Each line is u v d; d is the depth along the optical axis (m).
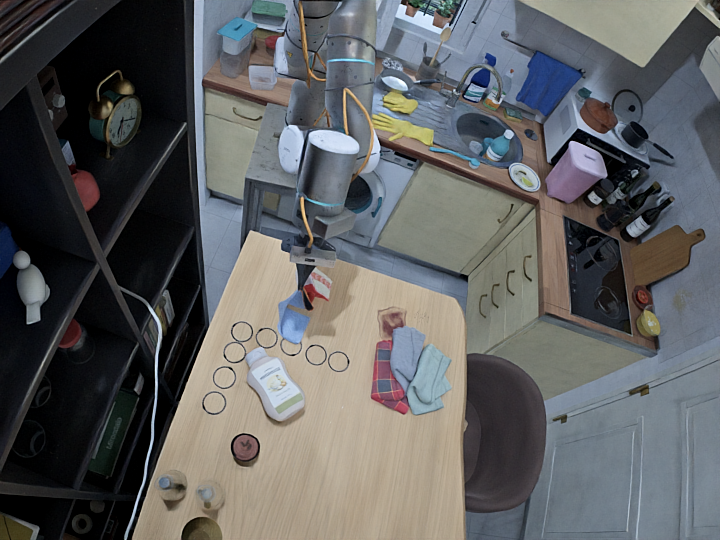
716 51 1.135
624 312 1.710
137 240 1.031
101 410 0.825
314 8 0.912
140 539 0.797
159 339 0.981
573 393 2.137
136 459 1.360
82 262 0.607
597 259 1.817
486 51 1.967
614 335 1.637
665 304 1.698
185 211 1.044
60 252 0.604
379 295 1.252
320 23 0.973
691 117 1.786
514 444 1.281
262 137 1.516
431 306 1.282
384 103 1.908
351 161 0.796
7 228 0.530
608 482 1.621
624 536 1.398
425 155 1.828
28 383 0.505
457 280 2.691
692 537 1.118
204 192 2.348
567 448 1.994
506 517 2.046
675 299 1.648
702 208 1.615
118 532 1.227
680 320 1.587
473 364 1.341
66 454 0.761
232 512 0.880
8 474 0.541
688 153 1.767
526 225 2.001
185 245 1.066
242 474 0.926
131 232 1.037
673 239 1.702
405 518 0.971
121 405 1.093
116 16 0.611
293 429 1.007
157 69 0.695
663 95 1.888
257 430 0.983
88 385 0.840
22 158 0.429
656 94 1.897
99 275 0.655
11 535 0.577
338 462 0.997
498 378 1.353
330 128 0.892
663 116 1.983
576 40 1.800
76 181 0.596
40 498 0.704
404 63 2.112
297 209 0.852
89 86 0.748
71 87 0.756
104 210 0.658
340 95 0.870
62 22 0.341
